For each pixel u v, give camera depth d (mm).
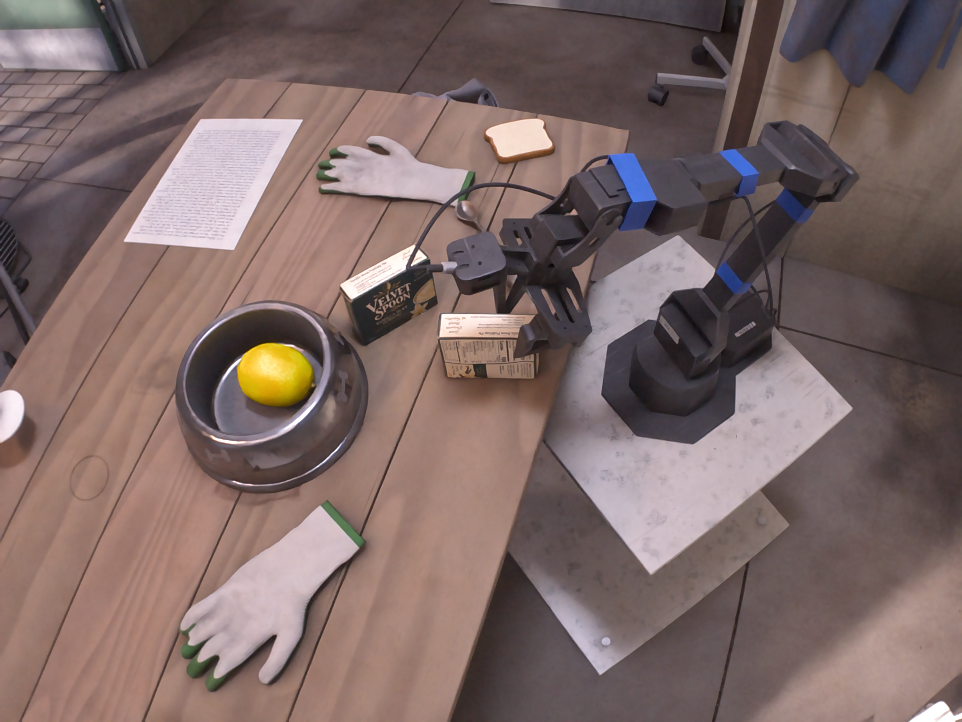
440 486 756
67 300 931
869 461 1511
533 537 1456
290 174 1039
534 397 810
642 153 2096
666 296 1124
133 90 2498
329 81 2387
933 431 1538
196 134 1116
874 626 1298
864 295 1772
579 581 1399
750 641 1314
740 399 1016
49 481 771
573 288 689
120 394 837
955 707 1173
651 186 607
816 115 1441
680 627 1344
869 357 1665
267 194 1018
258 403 807
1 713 609
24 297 1922
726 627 1335
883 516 1433
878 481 1481
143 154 2249
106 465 782
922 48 1107
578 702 1274
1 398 755
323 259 939
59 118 2461
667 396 958
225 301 911
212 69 2513
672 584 1383
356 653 659
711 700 1254
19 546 722
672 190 609
